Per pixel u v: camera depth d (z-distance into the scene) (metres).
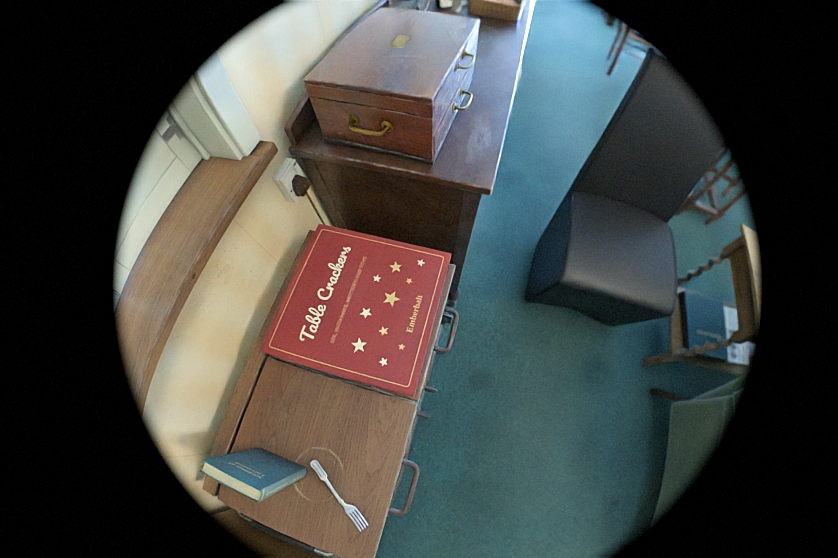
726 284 1.546
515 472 1.173
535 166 1.840
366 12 0.731
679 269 1.575
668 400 1.288
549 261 1.212
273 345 0.579
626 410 1.273
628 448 1.206
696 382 1.320
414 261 0.661
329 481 0.535
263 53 0.487
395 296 0.627
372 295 0.627
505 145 1.907
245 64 0.457
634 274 1.001
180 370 0.502
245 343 0.696
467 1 0.966
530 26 2.679
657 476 1.150
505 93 0.724
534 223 1.664
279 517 0.501
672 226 1.695
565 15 2.911
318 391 0.602
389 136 0.578
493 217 1.673
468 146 0.639
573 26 2.774
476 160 0.623
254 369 0.614
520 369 1.344
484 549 1.050
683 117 0.802
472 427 1.243
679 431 1.009
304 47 0.594
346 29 0.721
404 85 0.486
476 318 1.435
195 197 0.497
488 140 0.649
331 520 0.506
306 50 0.605
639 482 1.144
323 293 0.626
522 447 1.213
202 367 0.563
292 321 0.600
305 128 0.640
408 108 0.503
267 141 0.559
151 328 0.397
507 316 1.443
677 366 1.354
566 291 1.105
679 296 1.268
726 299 1.507
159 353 0.405
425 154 0.596
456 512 1.108
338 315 0.608
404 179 0.675
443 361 1.351
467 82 0.698
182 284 0.433
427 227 0.846
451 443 1.216
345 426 0.577
